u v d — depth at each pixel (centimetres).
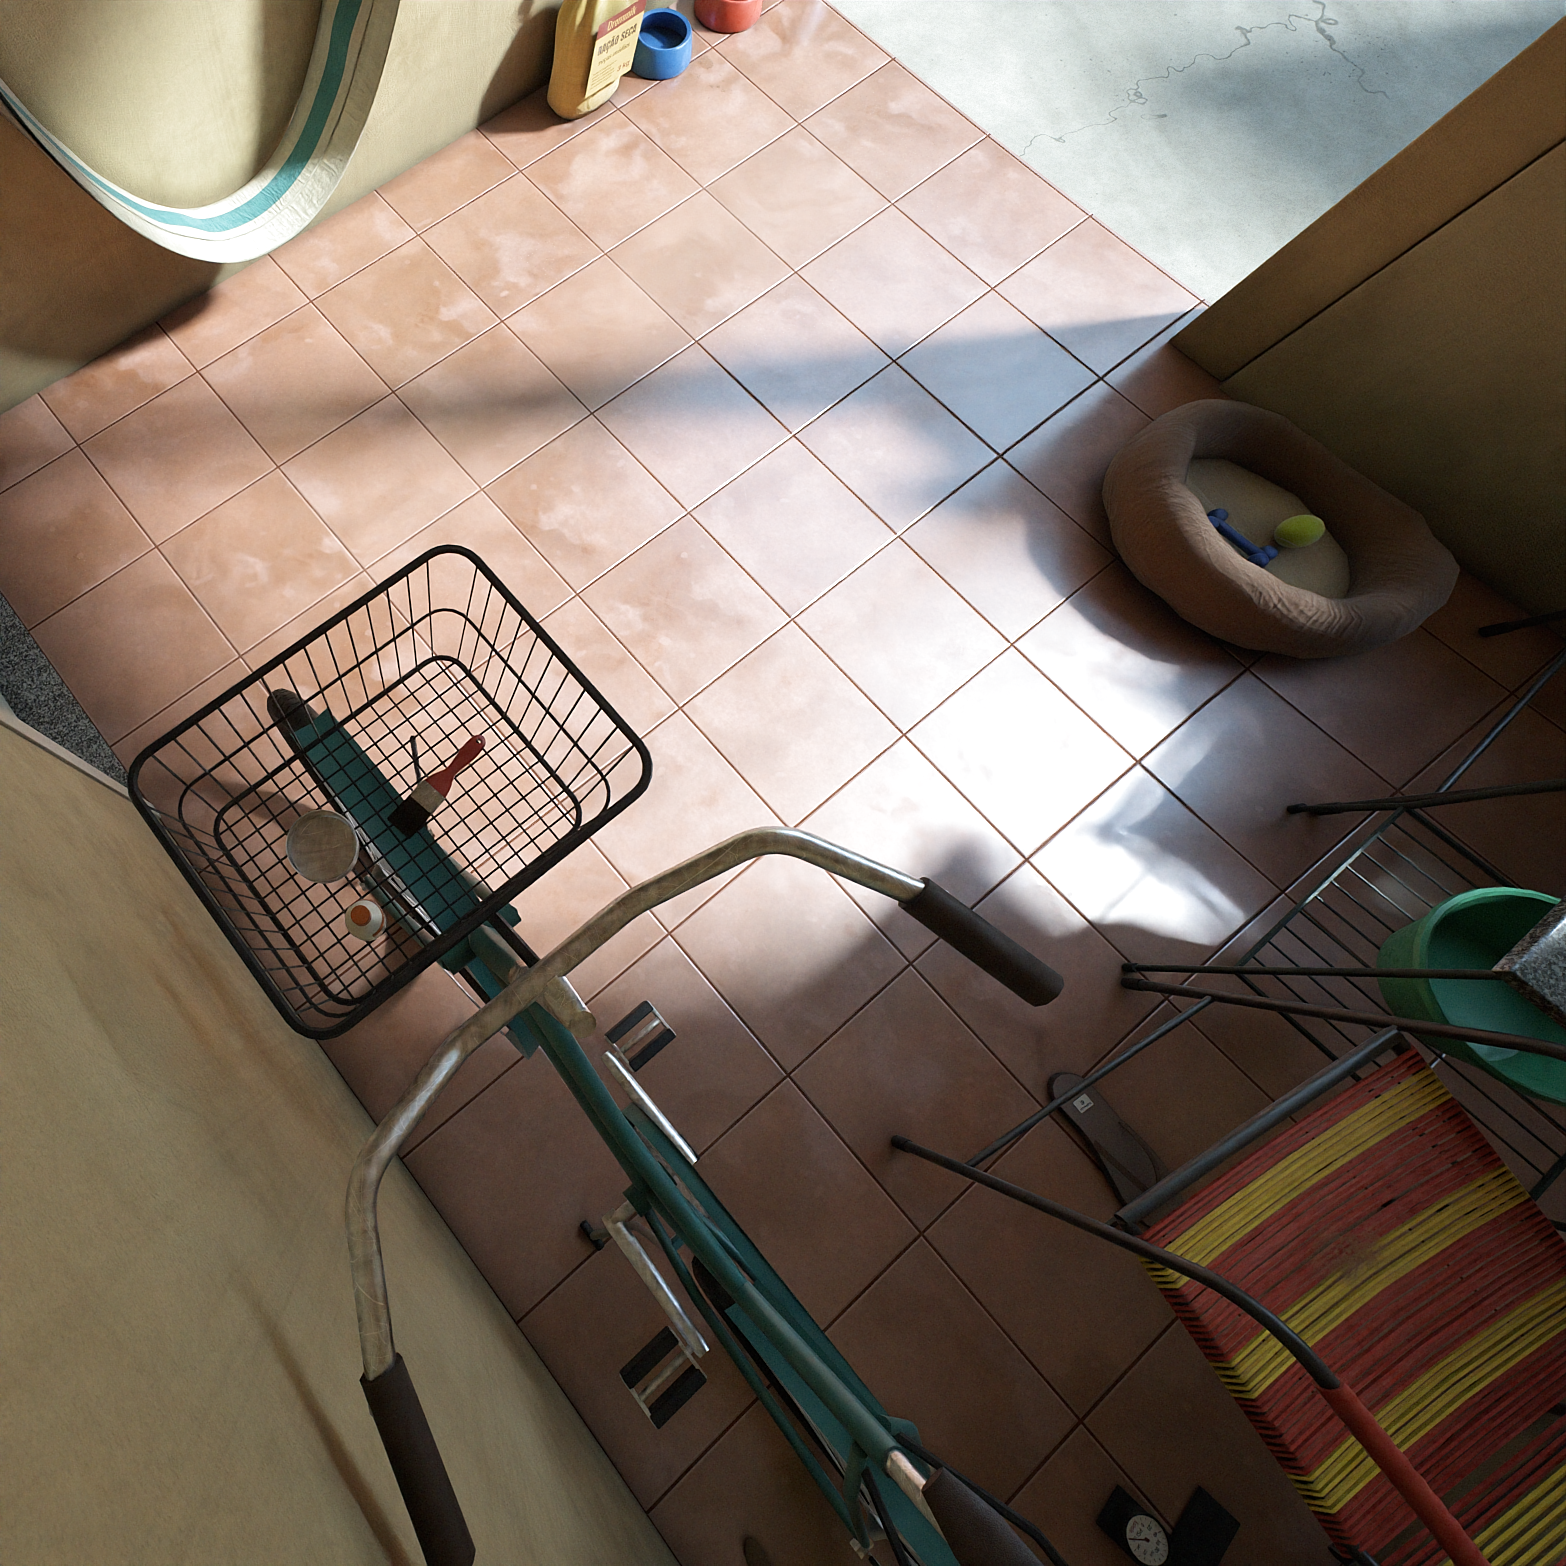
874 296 203.0
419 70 192.7
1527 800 170.2
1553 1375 112.8
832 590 182.3
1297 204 209.0
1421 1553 106.5
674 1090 155.2
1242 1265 111.4
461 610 180.8
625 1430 141.2
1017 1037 157.8
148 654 178.1
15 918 67.1
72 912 80.8
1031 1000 61.6
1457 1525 89.0
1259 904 164.6
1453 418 170.9
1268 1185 113.0
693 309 202.0
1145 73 220.3
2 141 149.7
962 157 214.0
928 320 201.1
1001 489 188.9
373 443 191.9
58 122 153.0
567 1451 116.4
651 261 205.8
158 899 118.5
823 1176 151.4
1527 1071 137.0
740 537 185.7
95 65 149.8
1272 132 214.8
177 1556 36.7
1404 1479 89.9
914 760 172.1
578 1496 105.7
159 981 91.5
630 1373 112.4
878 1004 159.3
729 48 223.9
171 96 162.0
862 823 168.6
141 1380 42.1
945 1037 157.8
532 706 175.1
